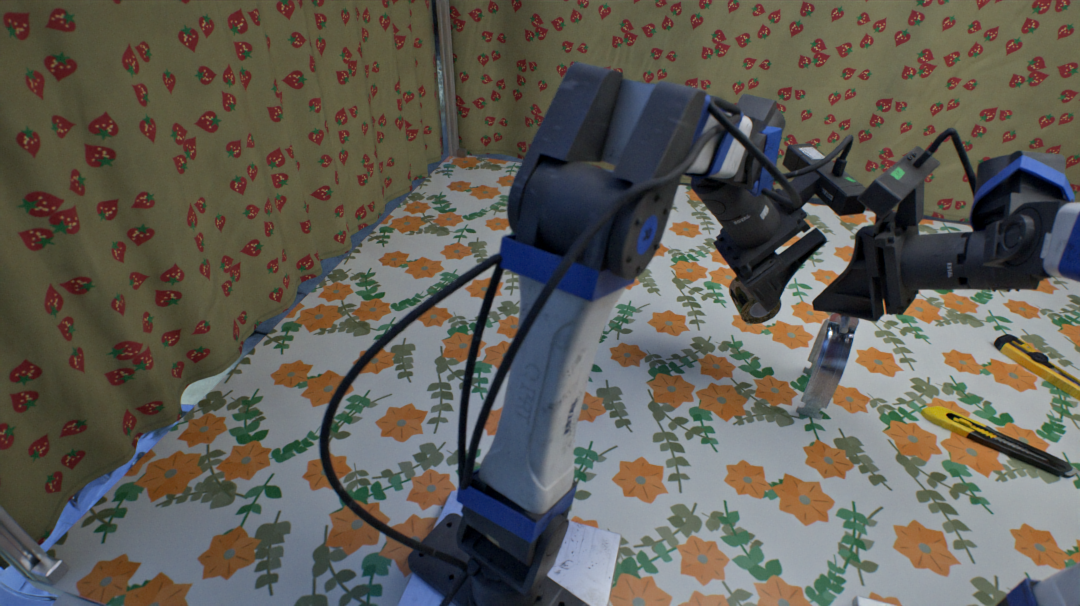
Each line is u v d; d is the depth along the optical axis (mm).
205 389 2004
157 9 627
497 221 1145
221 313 776
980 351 876
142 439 1162
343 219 1013
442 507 646
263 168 821
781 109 1161
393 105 1117
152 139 631
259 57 771
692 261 1050
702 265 1041
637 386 800
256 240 825
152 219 656
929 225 1177
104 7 558
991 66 1034
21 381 566
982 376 833
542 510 453
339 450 703
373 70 1048
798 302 961
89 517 625
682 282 998
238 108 745
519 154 1376
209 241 751
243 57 757
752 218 640
